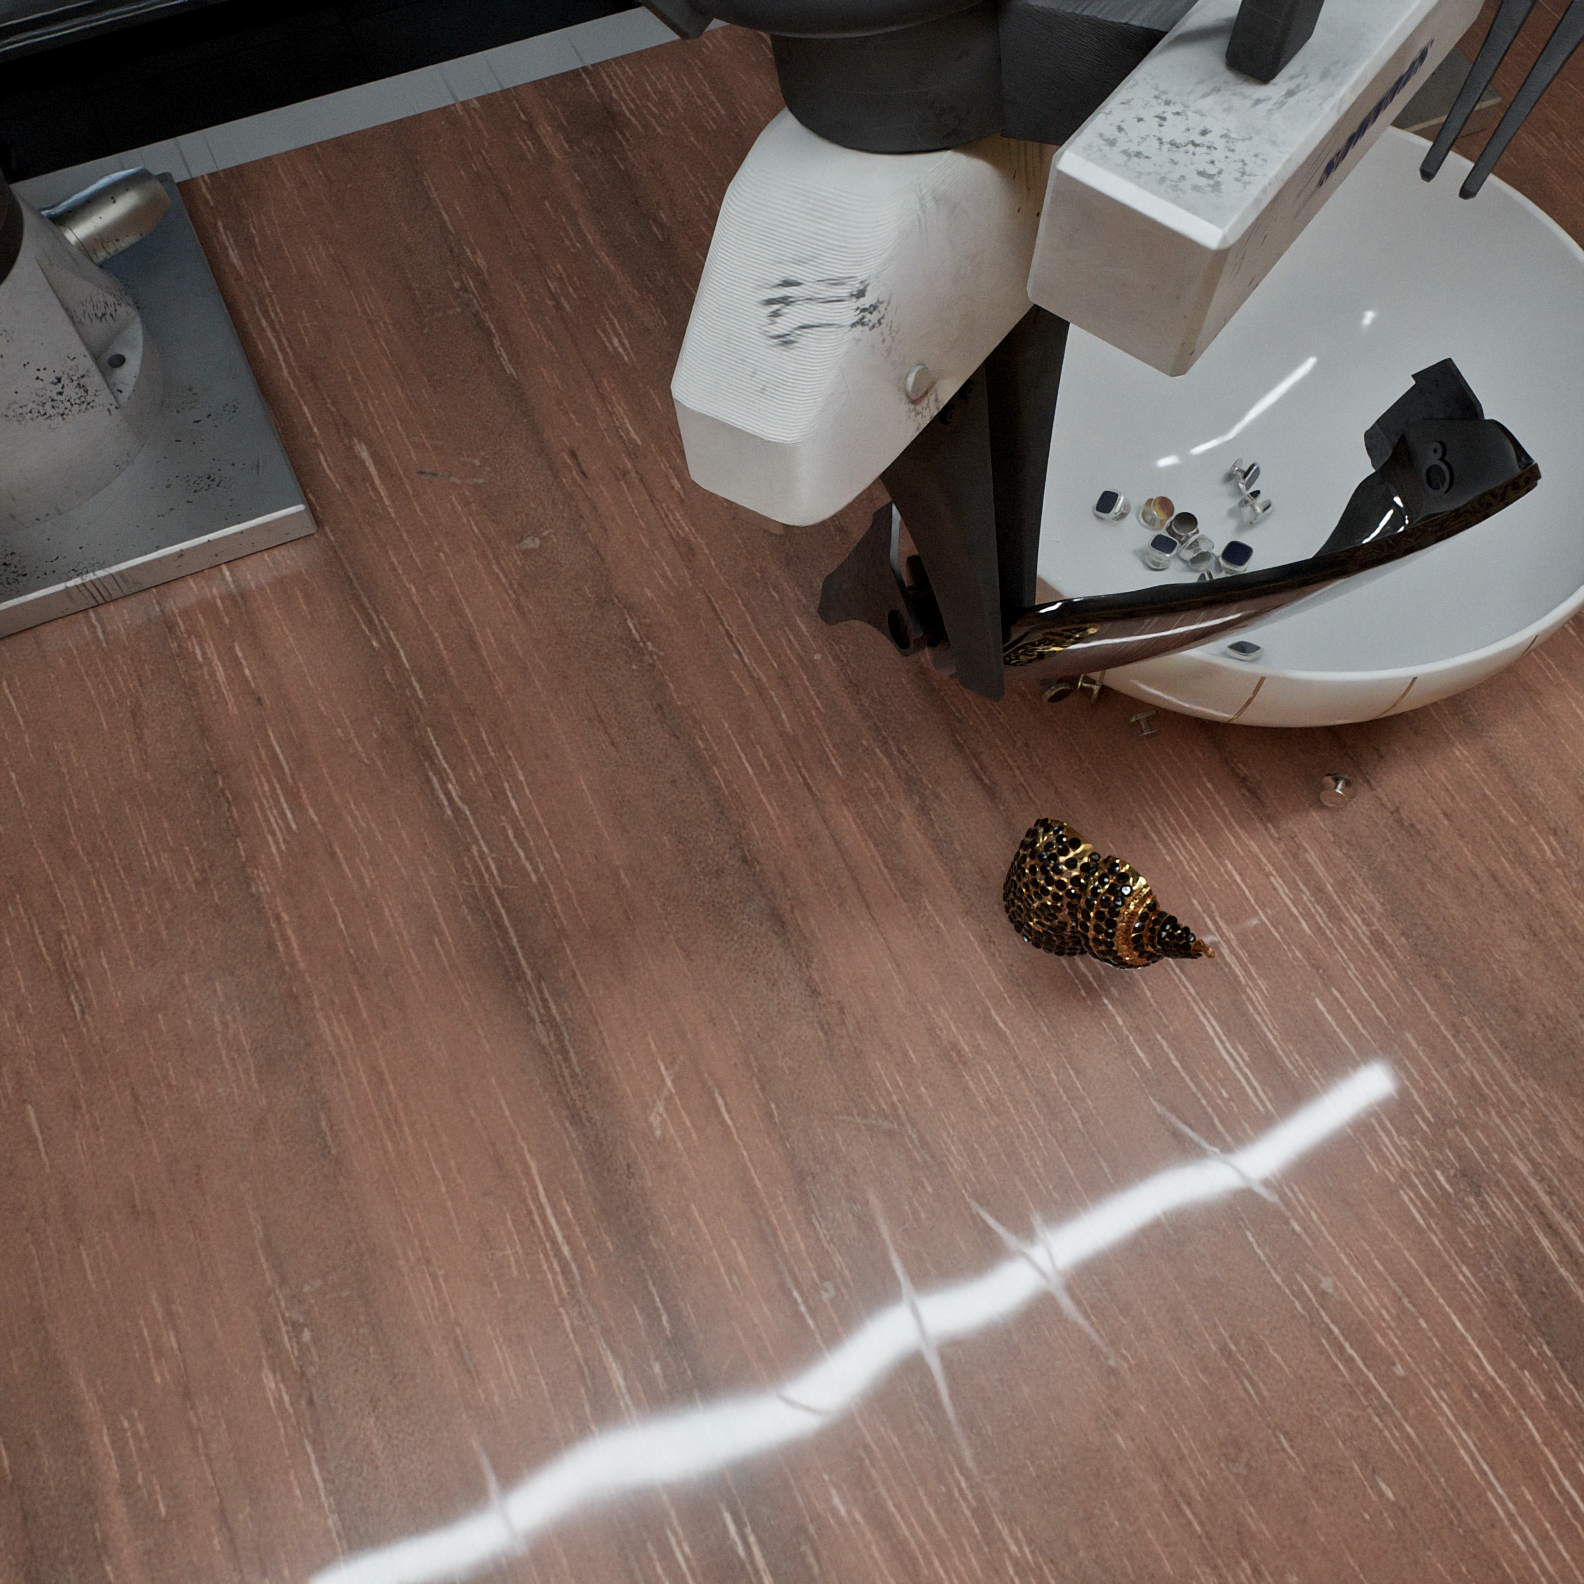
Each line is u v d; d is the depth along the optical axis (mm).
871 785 552
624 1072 502
